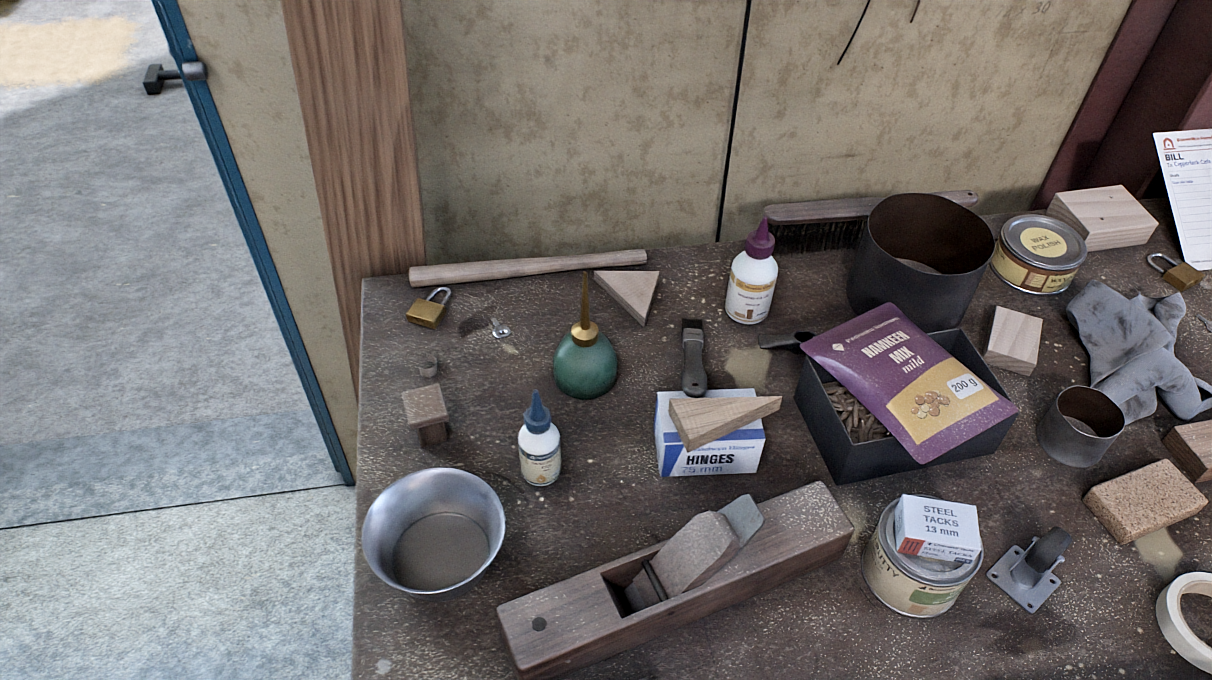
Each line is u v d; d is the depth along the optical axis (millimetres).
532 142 1333
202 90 1176
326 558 1808
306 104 1024
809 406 1002
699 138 1381
